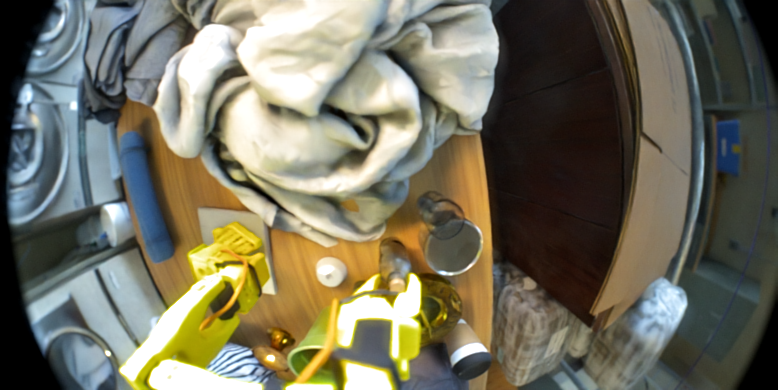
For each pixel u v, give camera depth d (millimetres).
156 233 210
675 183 225
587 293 329
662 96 182
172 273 265
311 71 142
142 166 199
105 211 519
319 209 252
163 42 146
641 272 243
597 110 258
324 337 214
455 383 270
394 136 193
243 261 191
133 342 433
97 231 504
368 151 224
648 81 169
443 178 287
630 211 203
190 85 124
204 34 120
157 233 212
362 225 275
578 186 349
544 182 463
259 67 132
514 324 601
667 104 187
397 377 79
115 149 602
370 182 205
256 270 211
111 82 114
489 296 332
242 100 154
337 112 259
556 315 495
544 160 447
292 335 308
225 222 252
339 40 131
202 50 125
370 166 198
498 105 589
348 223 282
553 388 874
